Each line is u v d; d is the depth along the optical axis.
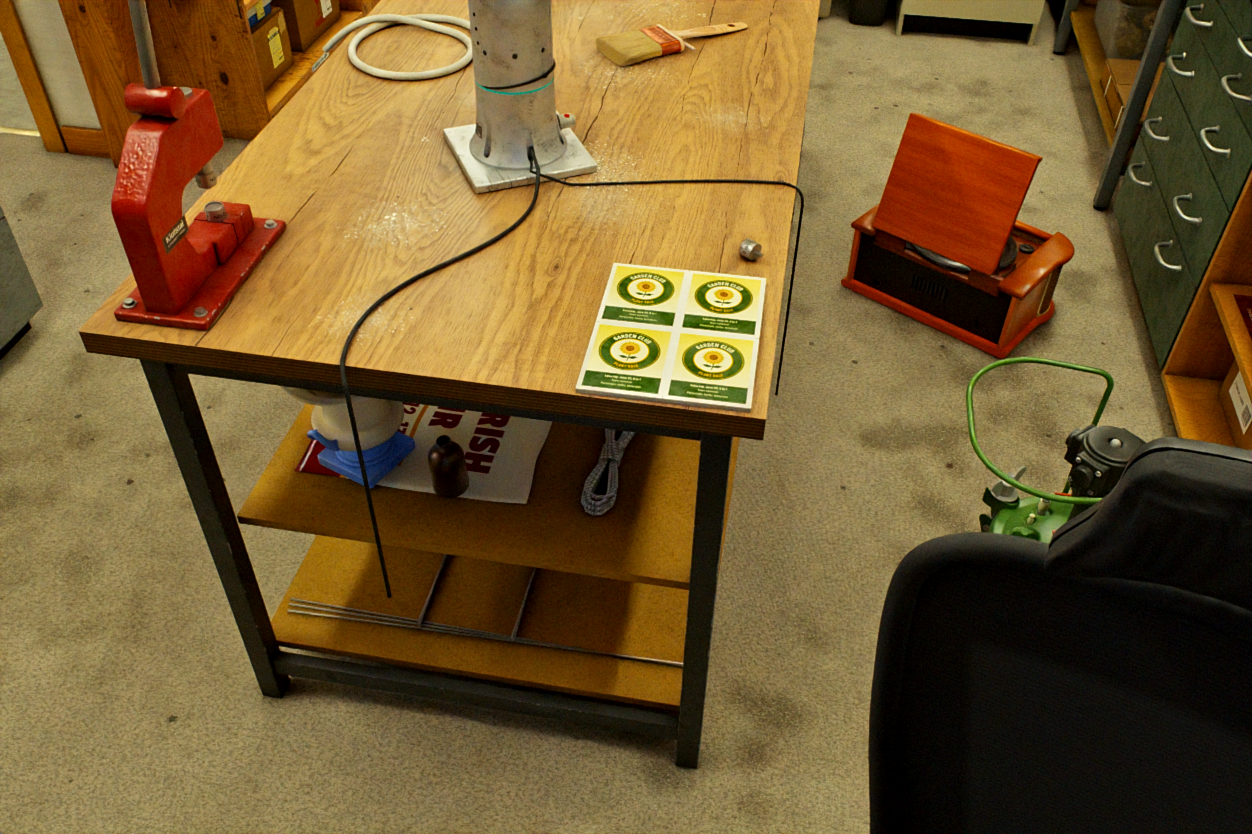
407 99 1.936
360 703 2.029
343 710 2.018
